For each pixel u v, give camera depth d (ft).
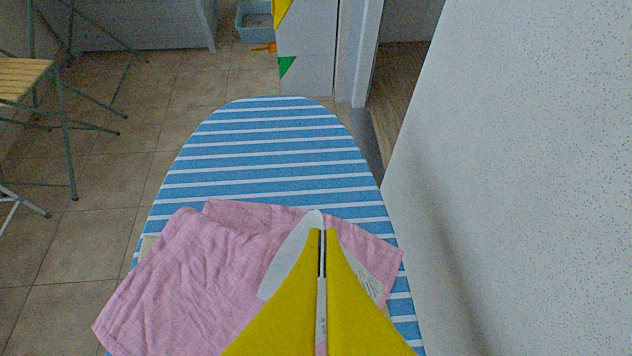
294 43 4.922
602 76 0.705
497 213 1.120
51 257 4.061
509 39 1.002
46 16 5.753
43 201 4.536
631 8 0.636
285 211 1.279
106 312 1.066
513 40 0.984
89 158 5.001
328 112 1.623
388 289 1.104
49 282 3.878
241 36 6.725
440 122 1.528
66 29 6.011
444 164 1.512
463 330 1.425
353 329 0.218
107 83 6.061
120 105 5.715
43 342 3.499
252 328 0.218
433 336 1.782
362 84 5.278
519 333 1.041
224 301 1.071
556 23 0.820
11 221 4.345
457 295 1.462
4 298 3.761
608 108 0.696
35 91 4.949
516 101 0.988
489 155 1.147
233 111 1.616
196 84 6.086
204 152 1.456
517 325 1.049
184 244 1.147
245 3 7.172
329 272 0.293
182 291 1.088
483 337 1.262
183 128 5.409
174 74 6.252
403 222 2.199
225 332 1.017
